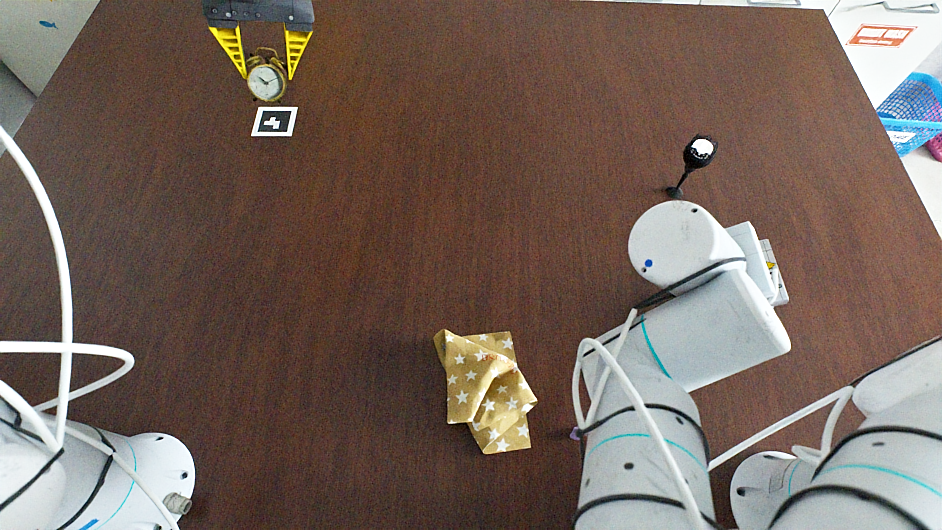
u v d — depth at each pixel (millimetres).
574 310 879
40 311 858
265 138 1060
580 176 1027
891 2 1403
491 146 1062
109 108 1093
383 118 1095
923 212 1000
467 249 936
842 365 840
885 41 1510
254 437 764
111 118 1079
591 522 357
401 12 1277
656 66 1197
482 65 1186
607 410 461
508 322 866
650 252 554
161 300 872
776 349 497
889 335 868
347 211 972
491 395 786
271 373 813
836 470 336
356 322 860
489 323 864
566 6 1303
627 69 1189
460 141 1067
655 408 439
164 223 950
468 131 1082
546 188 1010
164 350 828
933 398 387
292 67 763
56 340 833
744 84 1172
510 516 719
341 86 1141
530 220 971
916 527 274
